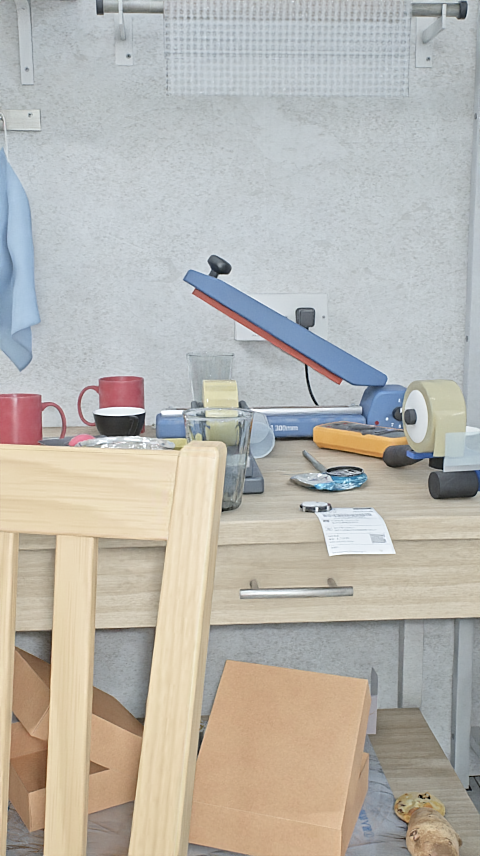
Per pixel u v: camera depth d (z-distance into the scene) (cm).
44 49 175.6
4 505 67.7
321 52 160.9
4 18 174.3
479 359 185.8
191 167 180.9
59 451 67.0
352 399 190.5
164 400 187.8
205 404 139.5
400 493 131.9
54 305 183.3
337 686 154.6
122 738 156.5
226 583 121.9
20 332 178.6
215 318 185.9
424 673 201.3
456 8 167.8
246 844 144.2
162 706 64.7
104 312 184.2
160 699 64.8
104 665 195.9
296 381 189.1
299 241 184.6
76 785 66.7
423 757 173.3
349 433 157.2
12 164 178.5
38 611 120.8
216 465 64.6
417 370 190.4
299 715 152.3
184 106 179.0
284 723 151.8
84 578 66.9
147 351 186.0
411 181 184.2
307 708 152.9
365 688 153.5
